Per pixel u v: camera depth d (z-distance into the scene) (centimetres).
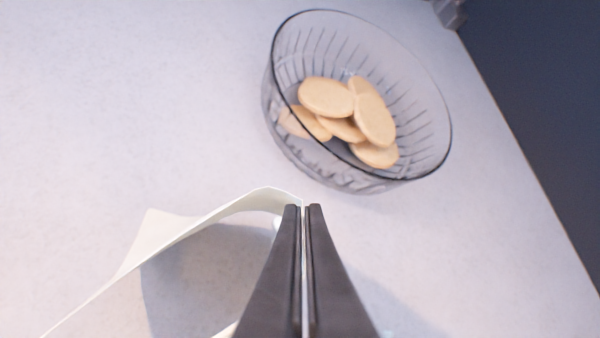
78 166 31.9
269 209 27.9
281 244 7.7
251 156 40.1
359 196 43.9
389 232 43.2
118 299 28.5
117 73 37.9
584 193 56.5
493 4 69.0
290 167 41.6
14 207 28.4
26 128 31.5
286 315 5.2
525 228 54.7
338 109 40.4
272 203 18.9
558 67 59.4
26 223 28.2
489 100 68.5
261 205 20.6
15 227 27.8
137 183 33.4
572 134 57.8
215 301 31.5
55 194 30.1
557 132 59.8
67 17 38.5
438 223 47.4
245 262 34.2
